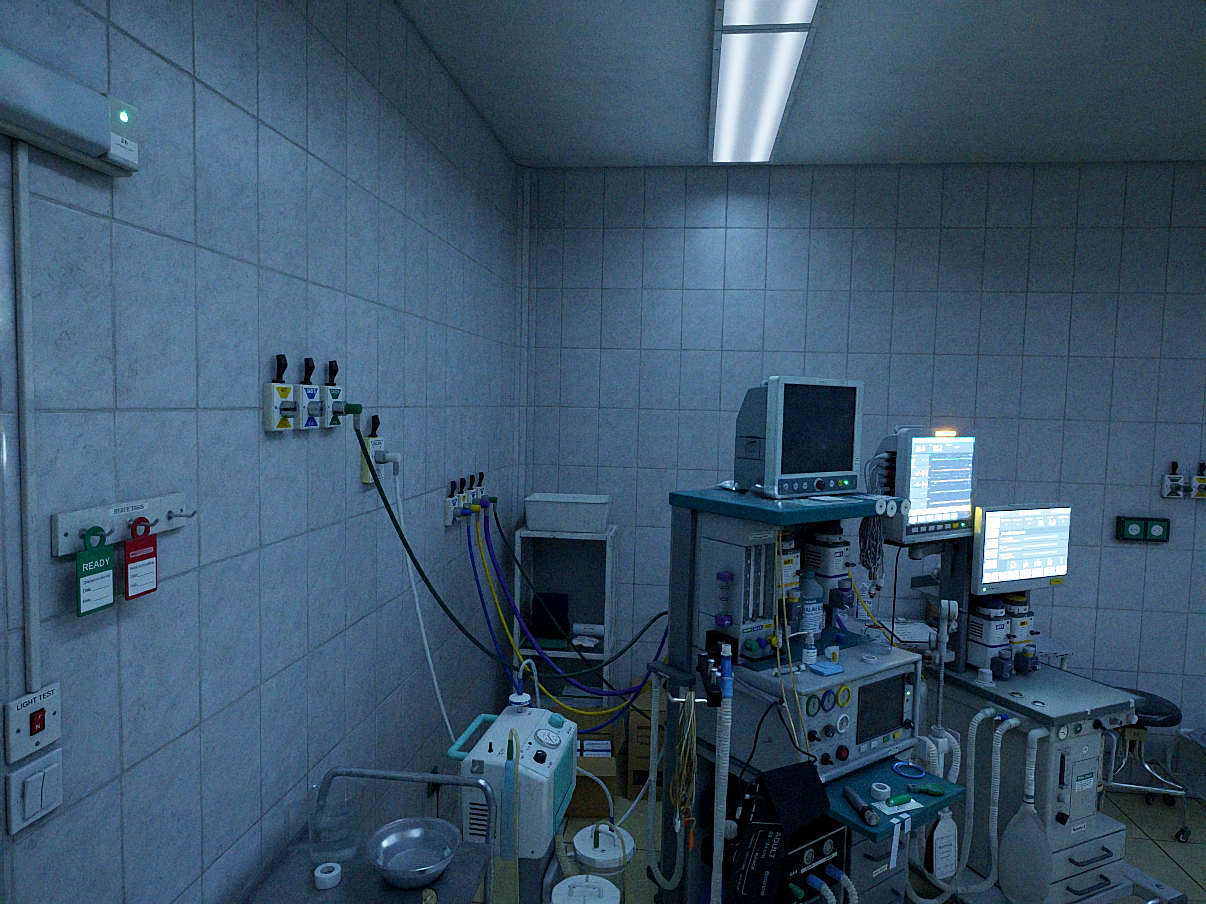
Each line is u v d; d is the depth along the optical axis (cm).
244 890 155.0
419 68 245.9
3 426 101.8
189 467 139.7
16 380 103.5
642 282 380.8
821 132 323.8
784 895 200.6
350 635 208.9
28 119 98.4
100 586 115.1
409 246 242.3
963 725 271.8
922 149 341.9
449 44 251.5
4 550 102.7
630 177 378.2
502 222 355.3
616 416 386.4
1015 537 268.6
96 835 120.3
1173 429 356.4
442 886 161.1
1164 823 342.4
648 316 381.4
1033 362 361.7
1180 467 357.1
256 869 166.2
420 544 260.9
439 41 249.6
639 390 384.4
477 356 321.8
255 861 165.7
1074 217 355.6
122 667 124.7
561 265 384.9
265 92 160.1
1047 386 361.7
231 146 149.1
